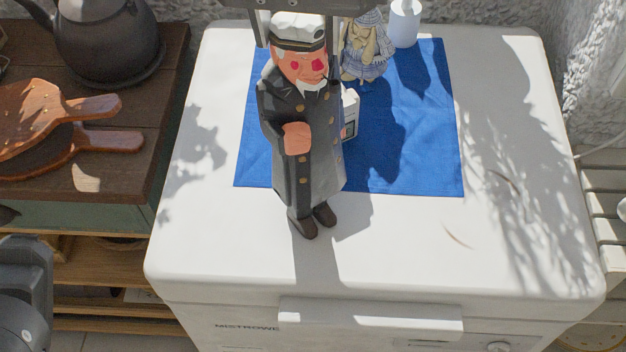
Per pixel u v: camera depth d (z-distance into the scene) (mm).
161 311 1238
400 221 638
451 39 816
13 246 478
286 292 599
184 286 604
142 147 788
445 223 635
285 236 629
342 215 644
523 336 679
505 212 642
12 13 977
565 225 631
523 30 825
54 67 893
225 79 777
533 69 777
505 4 900
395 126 719
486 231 628
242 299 623
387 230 631
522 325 646
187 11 951
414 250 616
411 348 754
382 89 757
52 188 754
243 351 815
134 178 761
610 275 690
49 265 498
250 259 613
